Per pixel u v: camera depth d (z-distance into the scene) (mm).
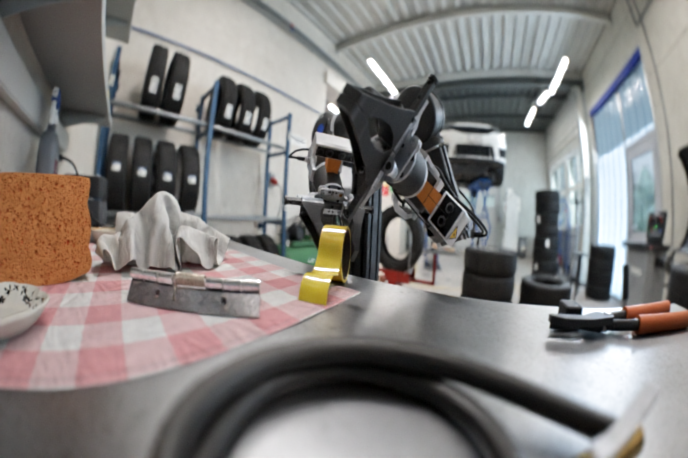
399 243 7234
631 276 962
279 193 3541
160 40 1720
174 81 1522
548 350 121
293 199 383
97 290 134
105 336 89
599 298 2000
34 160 161
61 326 62
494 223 7603
